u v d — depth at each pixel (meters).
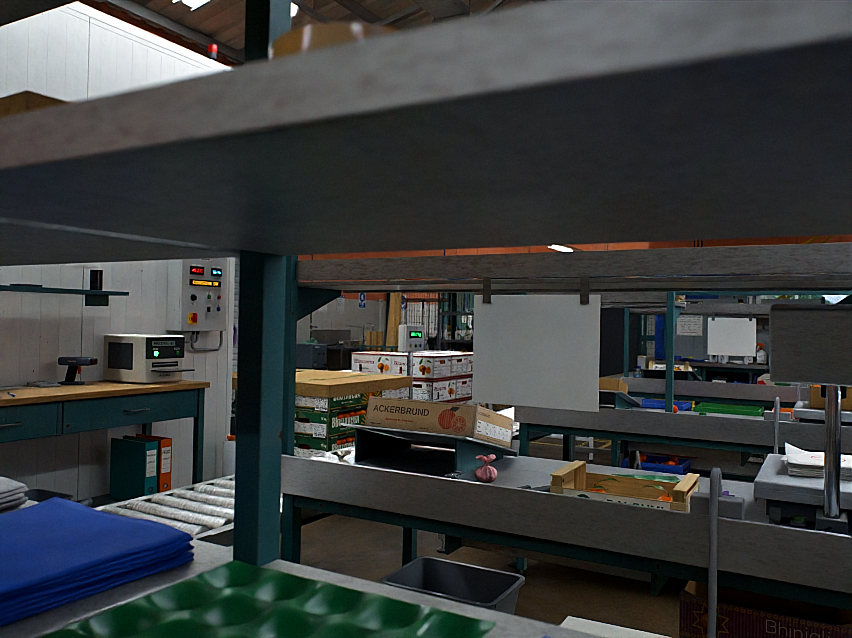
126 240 0.736
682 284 1.613
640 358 8.462
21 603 0.687
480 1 8.847
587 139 0.299
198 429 3.885
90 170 0.383
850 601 1.344
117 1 7.534
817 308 1.535
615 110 0.258
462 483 1.724
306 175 0.385
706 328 8.731
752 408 4.783
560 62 0.232
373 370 6.001
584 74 0.228
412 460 2.328
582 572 3.617
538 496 1.628
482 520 1.696
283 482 2.001
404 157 0.338
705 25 0.210
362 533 4.205
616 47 0.223
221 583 0.766
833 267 1.376
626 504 1.531
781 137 0.290
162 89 0.326
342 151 0.329
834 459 1.538
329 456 2.943
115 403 3.440
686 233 0.593
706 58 0.210
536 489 1.807
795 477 1.710
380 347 8.817
